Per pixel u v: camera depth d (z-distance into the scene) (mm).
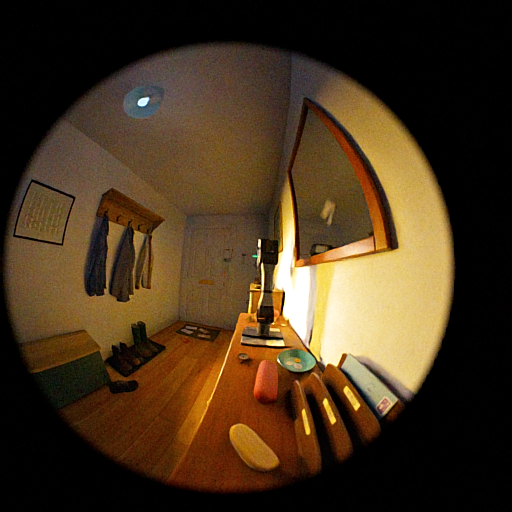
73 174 334
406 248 67
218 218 2521
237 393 218
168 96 263
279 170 1080
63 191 307
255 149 877
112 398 359
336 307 300
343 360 165
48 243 288
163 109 374
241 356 385
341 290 288
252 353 414
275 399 171
